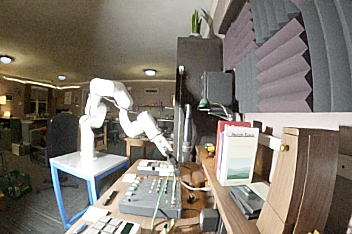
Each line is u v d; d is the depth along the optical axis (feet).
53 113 20.016
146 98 19.703
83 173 2.469
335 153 0.525
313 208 0.516
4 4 2.683
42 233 2.716
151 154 13.491
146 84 19.635
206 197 2.168
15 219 2.700
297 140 0.582
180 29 6.932
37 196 4.354
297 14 0.979
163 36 7.772
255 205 0.985
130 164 7.491
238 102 2.790
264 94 1.792
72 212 4.155
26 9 3.514
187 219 1.620
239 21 2.463
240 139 1.570
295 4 0.910
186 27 6.698
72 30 6.159
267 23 1.538
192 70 4.165
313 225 0.499
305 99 0.969
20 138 9.137
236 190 1.275
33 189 4.717
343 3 0.424
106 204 1.774
